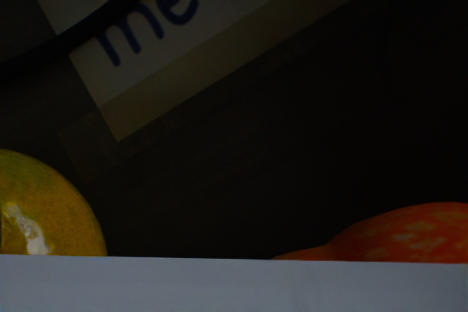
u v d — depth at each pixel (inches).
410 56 10.83
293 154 11.10
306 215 11.09
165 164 11.40
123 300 2.14
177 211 11.38
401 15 10.84
